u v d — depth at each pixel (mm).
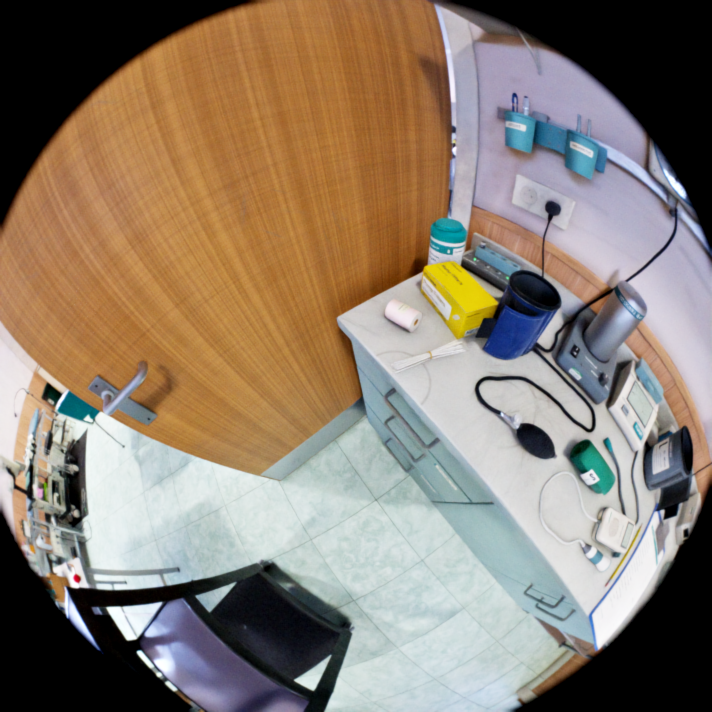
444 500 637
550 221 317
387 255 563
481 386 356
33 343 100
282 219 336
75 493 994
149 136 101
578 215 255
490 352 372
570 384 312
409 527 899
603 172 114
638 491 143
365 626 615
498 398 338
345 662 467
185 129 131
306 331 561
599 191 166
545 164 240
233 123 166
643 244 129
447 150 403
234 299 379
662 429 163
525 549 264
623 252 193
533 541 201
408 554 822
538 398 321
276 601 603
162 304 285
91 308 186
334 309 575
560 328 392
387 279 630
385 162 358
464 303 367
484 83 166
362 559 839
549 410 304
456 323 398
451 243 414
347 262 498
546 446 244
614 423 245
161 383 362
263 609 574
